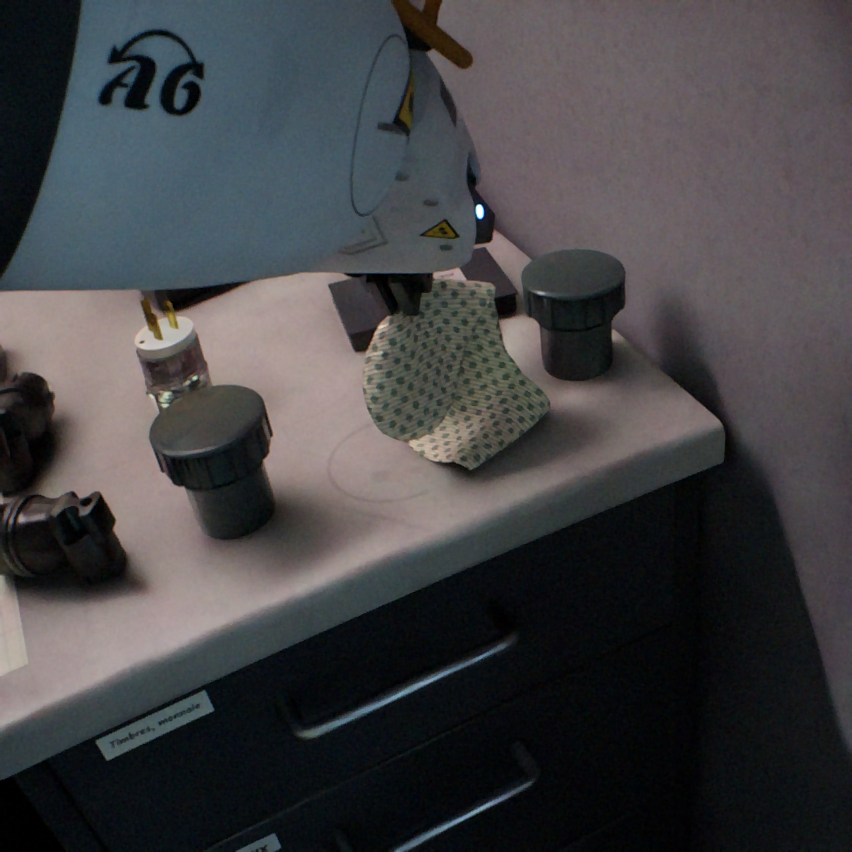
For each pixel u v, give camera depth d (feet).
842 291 1.635
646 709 2.519
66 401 1.969
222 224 0.575
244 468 1.605
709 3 1.581
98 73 0.439
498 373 1.904
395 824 2.217
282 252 0.672
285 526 1.733
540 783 2.447
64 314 2.208
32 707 1.441
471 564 1.806
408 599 1.853
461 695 2.096
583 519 1.998
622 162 2.008
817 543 2.004
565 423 1.955
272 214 0.621
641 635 2.348
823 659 2.163
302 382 2.022
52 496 1.766
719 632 2.519
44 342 2.125
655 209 1.982
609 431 1.944
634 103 1.884
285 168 0.606
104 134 0.460
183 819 1.828
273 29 0.536
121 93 0.456
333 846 2.136
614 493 1.909
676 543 2.228
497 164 2.487
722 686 2.631
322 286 2.285
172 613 1.585
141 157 0.488
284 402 1.974
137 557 1.667
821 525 1.967
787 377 1.859
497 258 2.386
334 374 2.043
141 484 1.795
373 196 0.768
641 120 1.889
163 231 0.535
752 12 1.510
